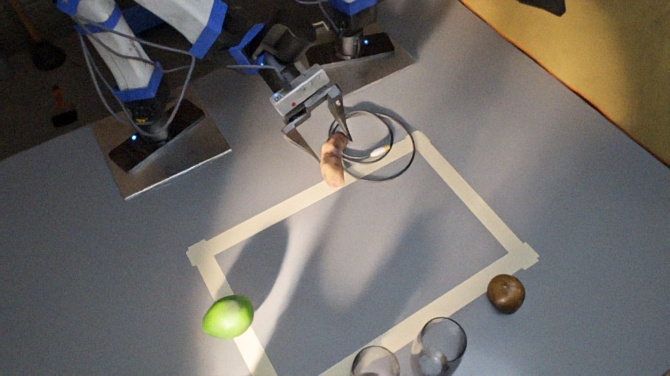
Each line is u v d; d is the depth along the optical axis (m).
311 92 0.749
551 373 0.754
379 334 0.794
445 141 1.008
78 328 0.813
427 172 0.967
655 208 0.909
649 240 0.873
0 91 2.123
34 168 0.998
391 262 0.863
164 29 2.321
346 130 0.861
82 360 0.784
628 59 0.935
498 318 0.803
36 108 2.061
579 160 0.973
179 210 0.934
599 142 0.996
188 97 1.085
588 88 1.046
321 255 0.874
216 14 0.762
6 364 0.783
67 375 0.772
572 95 1.069
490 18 1.193
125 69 0.843
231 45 0.772
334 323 0.806
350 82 1.097
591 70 1.018
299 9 2.377
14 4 1.972
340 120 0.846
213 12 0.760
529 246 0.873
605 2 0.919
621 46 0.937
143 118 0.919
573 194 0.930
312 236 0.896
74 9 0.716
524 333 0.789
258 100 1.086
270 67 0.712
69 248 0.895
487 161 0.978
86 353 0.790
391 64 1.125
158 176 0.968
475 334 0.790
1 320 0.824
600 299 0.816
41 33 2.248
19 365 0.782
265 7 2.392
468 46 1.164
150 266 0.871
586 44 0.996
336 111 0.830
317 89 0.750
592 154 0.980
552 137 1.007
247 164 0.990
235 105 1.079
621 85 0.972
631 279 0.834
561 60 1.066
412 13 1.237
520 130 1.019
